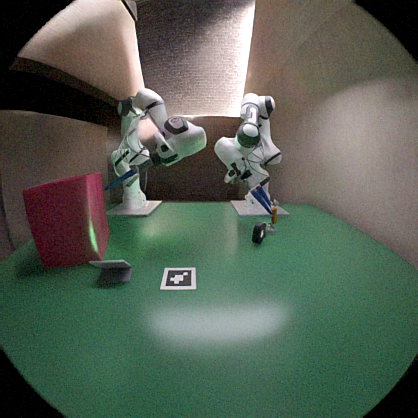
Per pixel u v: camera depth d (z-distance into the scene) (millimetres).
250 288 363
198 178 4822
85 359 122
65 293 253
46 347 87
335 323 213
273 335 227
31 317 121
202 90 3713
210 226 747
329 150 990
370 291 257
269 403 94
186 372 160
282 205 1143
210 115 4523
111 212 864
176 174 4756
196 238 627
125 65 2096
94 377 97
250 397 112
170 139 496
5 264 189
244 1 1100
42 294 208
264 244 580
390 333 103
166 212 940
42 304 180
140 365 156
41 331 112
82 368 101
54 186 294
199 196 4995
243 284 378
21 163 1178
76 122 2582
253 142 586
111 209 925
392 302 178
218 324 263
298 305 290
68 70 792
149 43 2155
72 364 95
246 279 397
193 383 140
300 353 175
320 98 929
